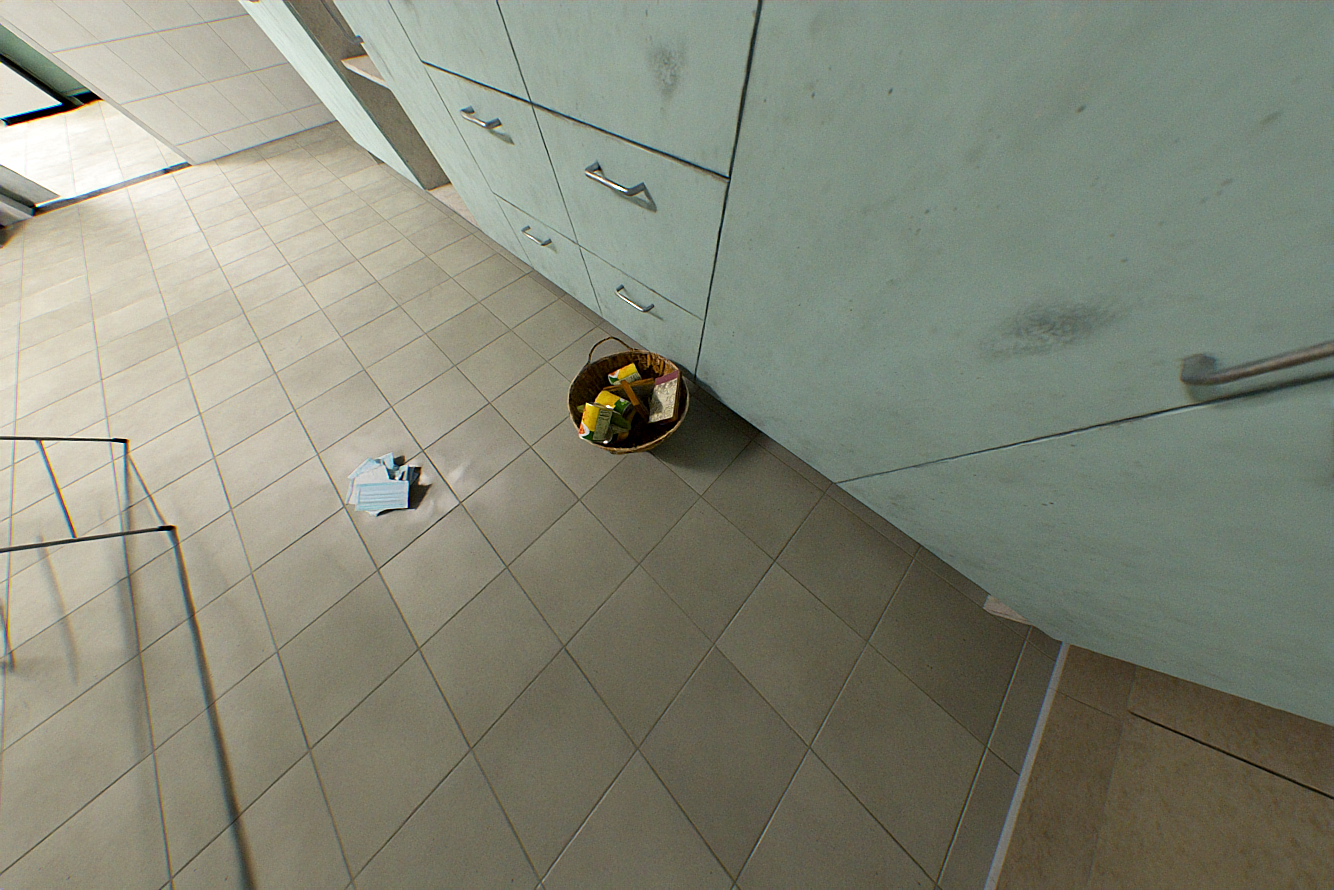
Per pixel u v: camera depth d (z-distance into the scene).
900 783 0.546
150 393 1.055
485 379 1.024
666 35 0.277
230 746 0.607
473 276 1.291
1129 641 0.421
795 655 0.639
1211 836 0.359
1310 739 0.355
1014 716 0.582
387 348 1.111
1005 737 0.569
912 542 0.733
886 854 0.509
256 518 0.828
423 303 1.221
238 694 0.646
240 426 0.974
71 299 1.329
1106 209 0.183
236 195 1.729
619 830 0.534
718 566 0.725
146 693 0.655
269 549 0.787
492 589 0.722
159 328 1.215
